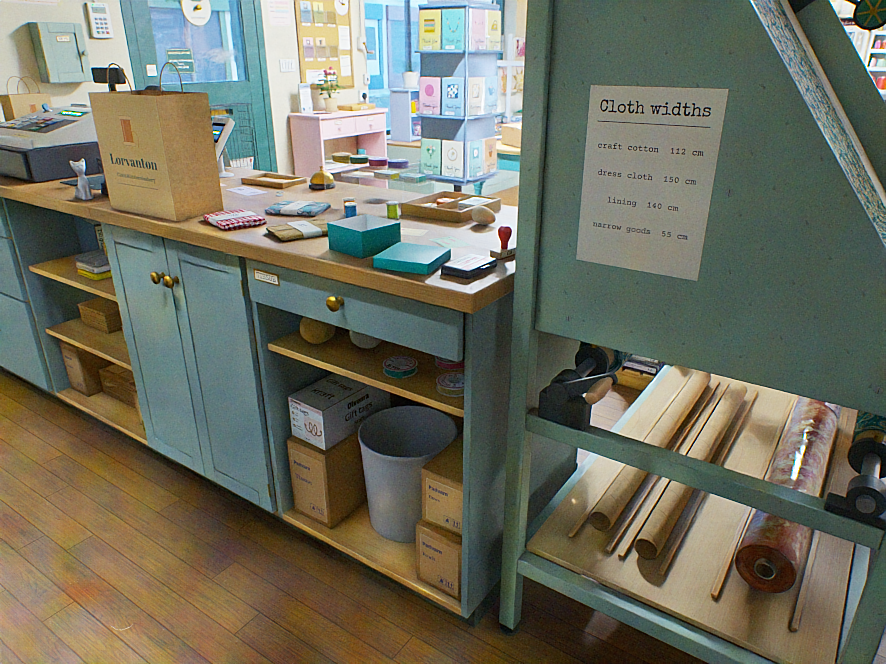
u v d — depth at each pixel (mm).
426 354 1575
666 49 959
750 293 1005
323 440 1685
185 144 1628
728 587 1371
